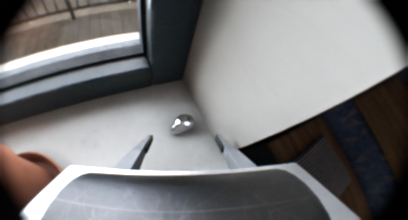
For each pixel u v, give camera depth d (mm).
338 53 56
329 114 714
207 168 204
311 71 72
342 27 50
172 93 247
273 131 112
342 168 583
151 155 197
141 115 219
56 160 162
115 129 201
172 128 205
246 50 110
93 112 204
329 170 563
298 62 77
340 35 52
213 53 152
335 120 690
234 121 158
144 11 145
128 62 197
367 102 508
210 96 189
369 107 505
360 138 584
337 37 54
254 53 104
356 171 619
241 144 160
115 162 182
